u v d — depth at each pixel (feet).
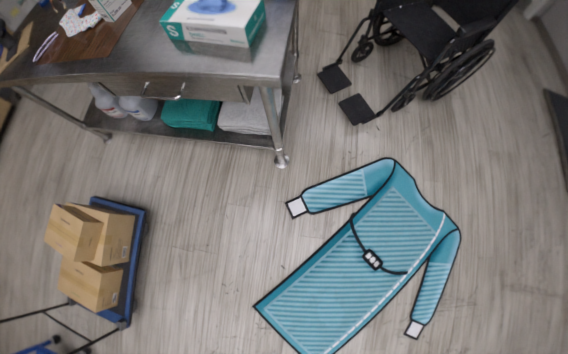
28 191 4.174
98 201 3.645
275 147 3.488
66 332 3.193
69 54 1.698
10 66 1.755
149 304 3.557
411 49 5.312
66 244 2.351
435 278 3.676
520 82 5.135
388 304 3.593
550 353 2.868
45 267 3.620
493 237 3.880
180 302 3.600
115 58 1.635
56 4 2.085
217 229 4.028
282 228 4.040
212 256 3.879
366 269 3.781
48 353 2.484
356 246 3.909
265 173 4.344
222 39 1.565
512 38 5.739
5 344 2.790
